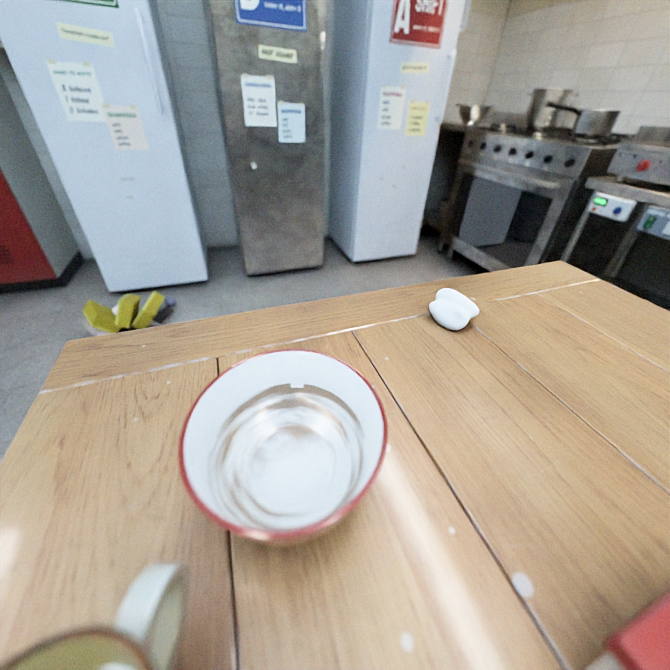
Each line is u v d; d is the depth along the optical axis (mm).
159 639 154
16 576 195
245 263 2075
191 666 168
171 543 213
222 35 1437
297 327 418
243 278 2172
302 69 1615
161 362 353
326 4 1511
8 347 1503
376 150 1981
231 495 222
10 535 212
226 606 188
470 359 382
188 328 406
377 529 225
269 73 1575
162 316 1712
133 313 1608
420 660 173
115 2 1270
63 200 2063
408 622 186
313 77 1651
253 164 1771
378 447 211
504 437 293
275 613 186
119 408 300
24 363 1422
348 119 2063
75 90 1363
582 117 1523
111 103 1427
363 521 229
